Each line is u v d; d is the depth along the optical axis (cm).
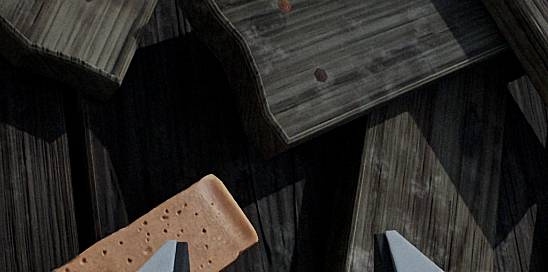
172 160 37.5
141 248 33.3
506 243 45.6
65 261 34.6
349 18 38.6
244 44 35.9
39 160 34.8
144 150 36.9
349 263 38.4
